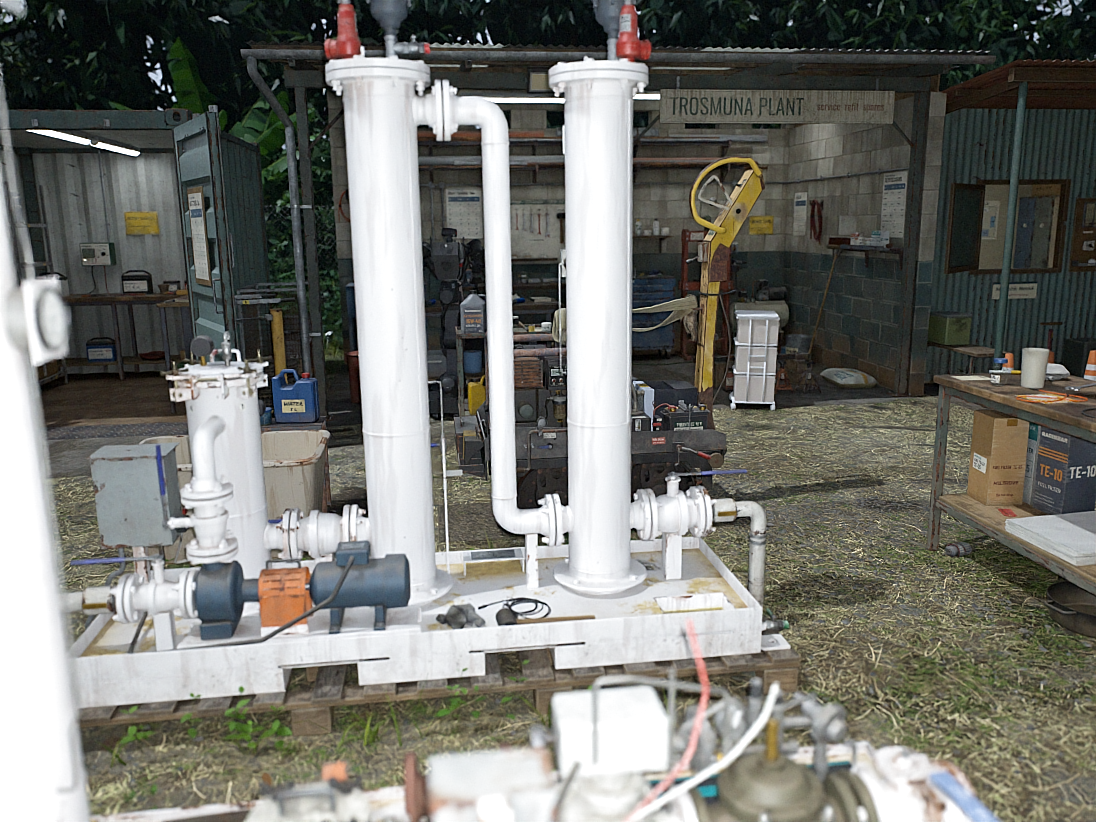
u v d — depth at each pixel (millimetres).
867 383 8313
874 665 3170
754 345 7343
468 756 1265
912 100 7699
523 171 9986
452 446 6370
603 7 2841
